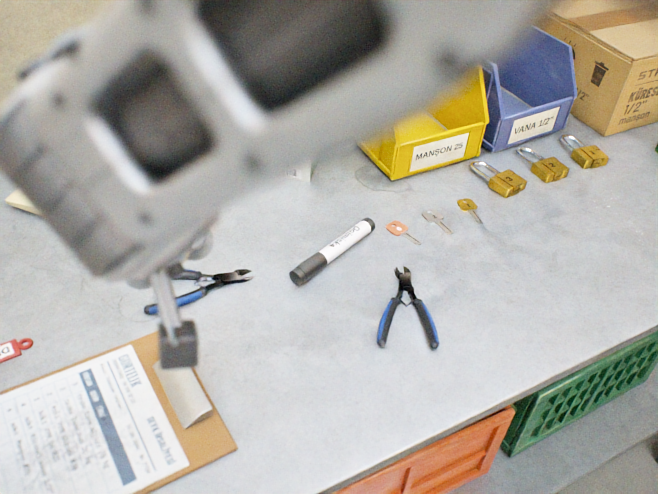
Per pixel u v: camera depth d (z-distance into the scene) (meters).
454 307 0.697
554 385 1.128
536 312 0.698
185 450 0.549
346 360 0.635
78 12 0.774
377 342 0.649
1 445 0.541
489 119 0.906
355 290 0.707
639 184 0.891
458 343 0.659
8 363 0.609
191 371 0.595
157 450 0.546
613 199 0.861
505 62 1.037
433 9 0.112
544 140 0.962
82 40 0.184
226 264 0.725
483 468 1.200
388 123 0.136
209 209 0.195
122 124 0.205
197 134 0.187
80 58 0.183
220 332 0.652
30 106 0.219
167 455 0.544
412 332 0.667
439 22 0.113
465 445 1.102
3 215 0.765
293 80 0.156
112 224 0.237
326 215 0.801
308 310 0.681
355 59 0.144
